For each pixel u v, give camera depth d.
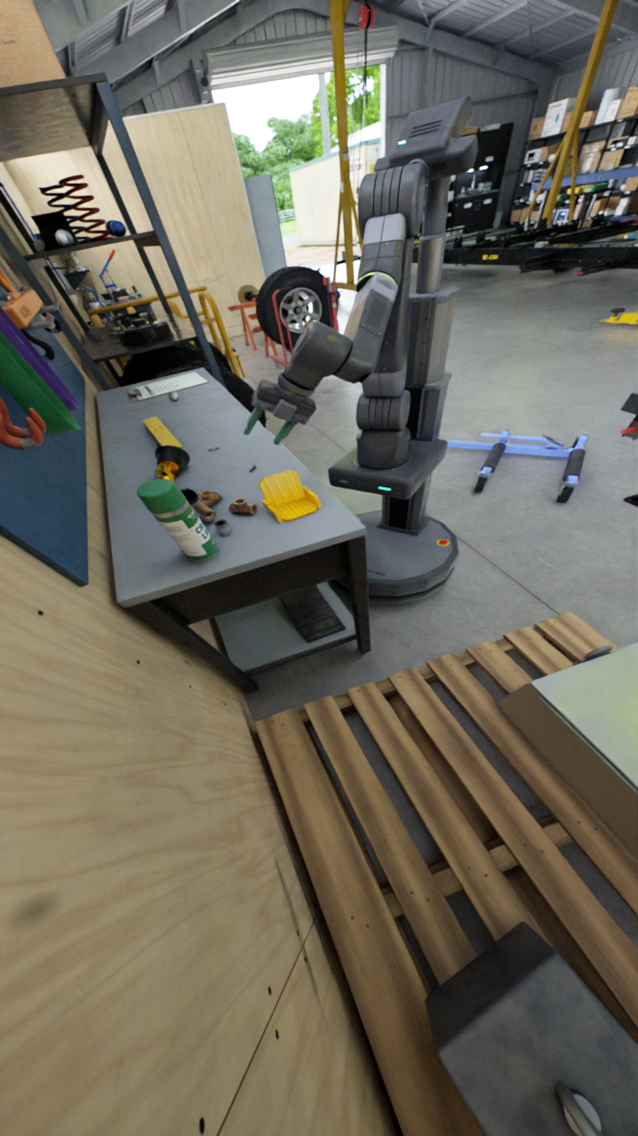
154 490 0.576
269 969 0.552
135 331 1.822
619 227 4.724
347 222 5.245
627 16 6.605
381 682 1.217
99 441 1.305
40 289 1.482
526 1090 0.539
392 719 1.109
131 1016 0.310
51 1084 0.236
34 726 0.374
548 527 1.777
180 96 7.366
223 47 6.822
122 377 2.626
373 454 1.004
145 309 4.241
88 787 0.400
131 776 0.480
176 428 1.239
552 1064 0.552
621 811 0.777
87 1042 0.269
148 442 1.188
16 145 1.602
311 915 0.836
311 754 1.071
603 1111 0.519
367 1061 0.711
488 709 1.090
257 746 1.166
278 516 0.773
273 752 1.089
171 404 1.418
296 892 0.822
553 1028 0.574
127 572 0.738
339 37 3.944
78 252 4.328
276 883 0.744
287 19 7.032
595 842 0.848
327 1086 0.536
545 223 5.454
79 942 0.302
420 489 1.333
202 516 0.814
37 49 1.107
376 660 1.402
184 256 4.650
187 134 3.869
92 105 1.321
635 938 0.824
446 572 1.423
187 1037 0.352
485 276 6.150
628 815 0.761
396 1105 0.642
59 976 0.274
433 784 0.975
